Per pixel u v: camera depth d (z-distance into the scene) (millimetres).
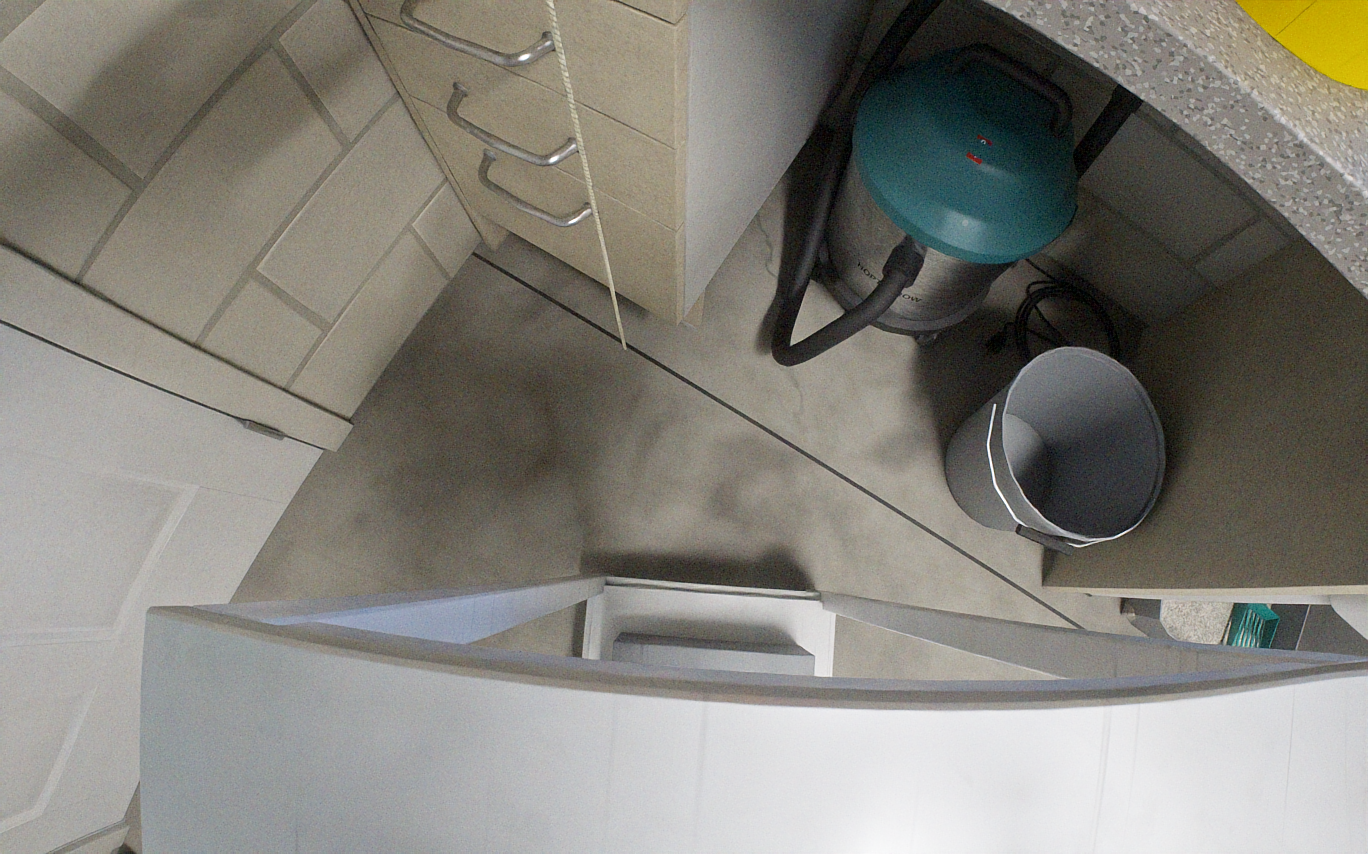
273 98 571
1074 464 978
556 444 1053
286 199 674
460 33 523
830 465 1045
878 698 122
